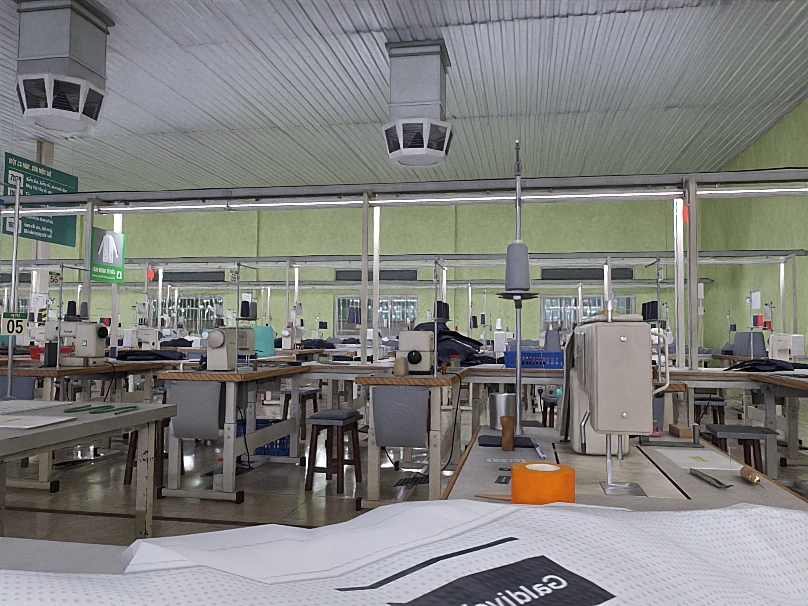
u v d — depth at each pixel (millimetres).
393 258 10220
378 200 5325
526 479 866
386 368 4903
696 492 1034
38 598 142
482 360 5517
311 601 175
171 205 5657
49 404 1867
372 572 207
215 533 262
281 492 4092
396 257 10213
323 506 3772
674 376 4565
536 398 10301
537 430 1689
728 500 985
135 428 1815
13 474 4533
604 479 1121
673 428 1631
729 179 4851
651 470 1200
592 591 187
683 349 5077
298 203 5464
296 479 4458
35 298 7184
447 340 5135
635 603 183
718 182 4885
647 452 1385
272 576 211
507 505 272
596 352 1055
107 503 3794
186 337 15838
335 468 4118
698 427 1478
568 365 1538
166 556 204
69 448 5555
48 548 740
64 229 11895
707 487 1069
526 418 7827
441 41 8465
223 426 3913
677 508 937
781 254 9210
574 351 1519
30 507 3693
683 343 5079
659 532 246
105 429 1615
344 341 15182
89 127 7765
